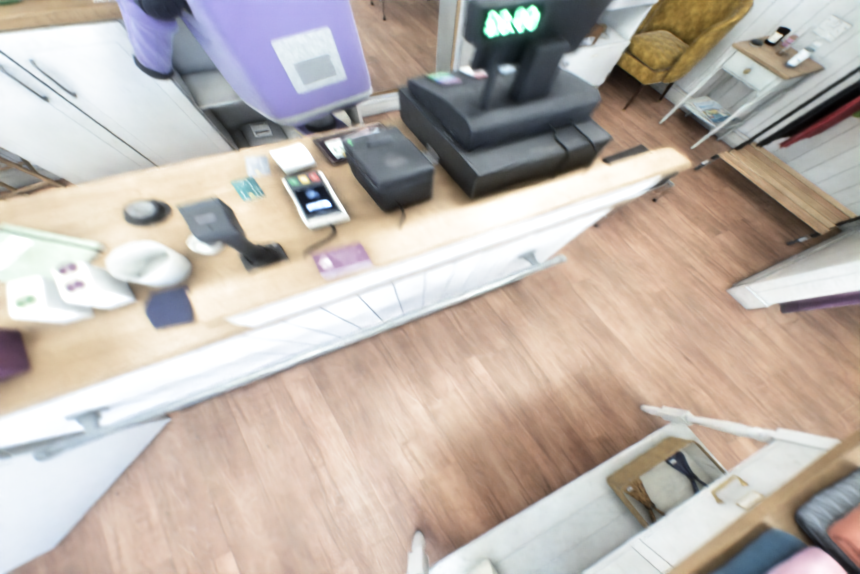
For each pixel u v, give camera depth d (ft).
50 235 1.965
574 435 4.511
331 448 4.168
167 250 1.827
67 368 1.702
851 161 6.085
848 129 5.896
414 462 4.188
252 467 4.002
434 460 4.219
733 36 6.493
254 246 1.830
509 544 3.424
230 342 2.149
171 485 3.850
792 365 5.284
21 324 1.773
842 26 5.309
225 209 1.562
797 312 5.737
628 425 4.637
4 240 1.924
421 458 4.215
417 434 4.332
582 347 5.079
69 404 2.038
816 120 5.786
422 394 4.556
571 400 4.712
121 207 2.138
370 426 4.320
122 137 4.384
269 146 2.482
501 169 2.167
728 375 5.106
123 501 3.745
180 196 2.217
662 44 6.626
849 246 5.154
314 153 2.494
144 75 3.798
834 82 5.162
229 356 2.510
